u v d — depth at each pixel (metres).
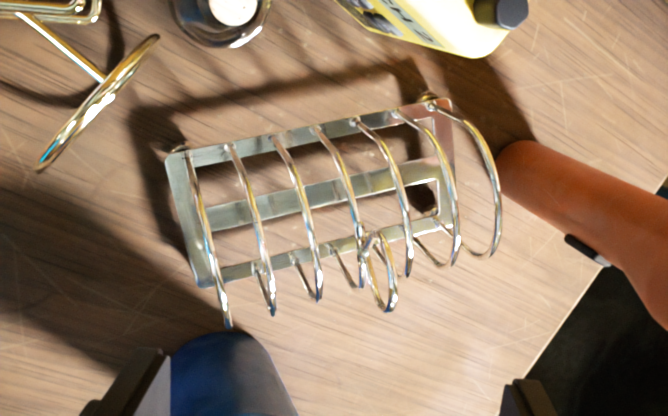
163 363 0.132
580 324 1.556
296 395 0.385
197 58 0.296
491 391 0.431
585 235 0.288
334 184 0.321
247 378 0.307
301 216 0.341
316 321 0.369
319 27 0.307
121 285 0.326
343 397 0.396
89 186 0.303
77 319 0.326
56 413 0.342
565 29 0.345
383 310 0.228
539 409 0.122
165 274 0.331
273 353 0.368
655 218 0.248
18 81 0.278
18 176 0.292
